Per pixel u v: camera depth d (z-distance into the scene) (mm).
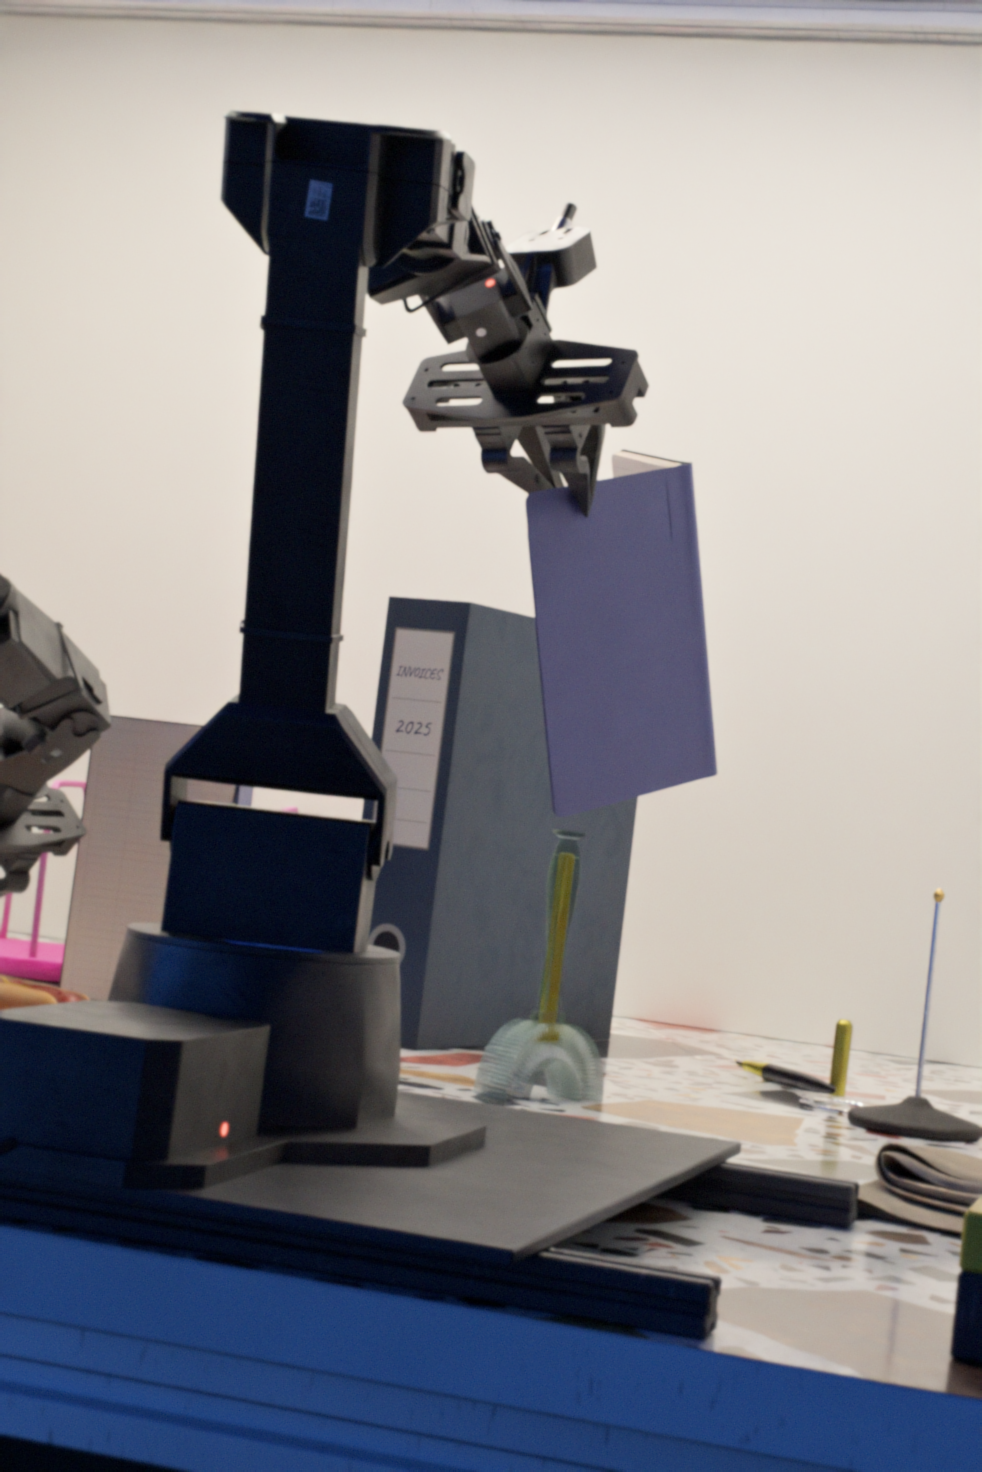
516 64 2322
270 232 1066
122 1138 927
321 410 1078
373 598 2310
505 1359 898
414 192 1077
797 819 2186
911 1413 859
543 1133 1195
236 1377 934
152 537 2374
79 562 2392
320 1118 1067
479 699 1779
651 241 2271
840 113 2236
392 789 1116
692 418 2245
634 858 2222
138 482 2384
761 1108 1635
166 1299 934
